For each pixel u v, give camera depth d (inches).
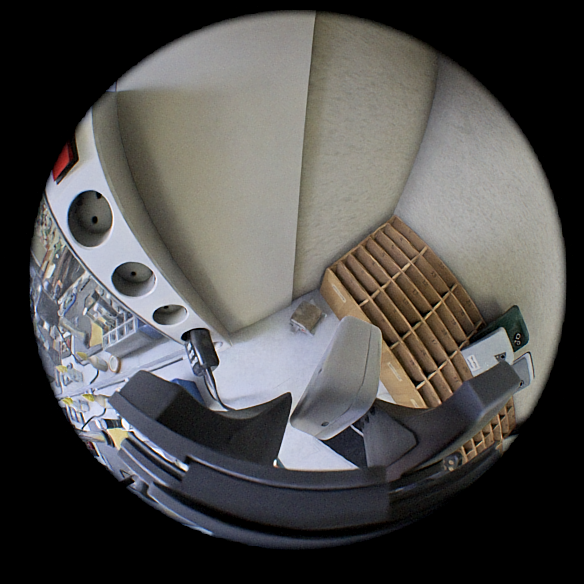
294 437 9.30
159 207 4.10
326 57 2.36
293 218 7.72
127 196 2.56
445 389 7.48
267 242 8.07
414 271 10.85
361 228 12.28
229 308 10.54
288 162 5.40
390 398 10.90
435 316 9.31
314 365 12.48
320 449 8.74
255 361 12.37
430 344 9.29
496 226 5.36
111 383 8.34
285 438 9.21
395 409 2.31
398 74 3.00
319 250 11.73
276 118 3.85
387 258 11.77
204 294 8.35
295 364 12.46
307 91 3.32
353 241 13.16
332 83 3.47
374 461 2.11
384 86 3.73
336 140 5.81
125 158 2.21
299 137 4.74
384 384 11.41
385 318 10.63
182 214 4.81
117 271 3.64
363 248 12.55
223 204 5.45
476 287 8.05
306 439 9.23
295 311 13.61
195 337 6.92
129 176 2.60
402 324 10.30
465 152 5.07
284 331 13.84
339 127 5.31
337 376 3.21
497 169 3.57
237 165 4.61
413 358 9.11
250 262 8.49
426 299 10.56
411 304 10.19
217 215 5.65
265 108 3.43
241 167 4.74
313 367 12.39
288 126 4.24
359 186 8.71
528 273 3.58
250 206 6.12
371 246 12.77
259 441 2.25
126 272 3.93
